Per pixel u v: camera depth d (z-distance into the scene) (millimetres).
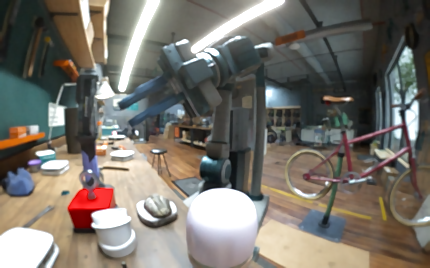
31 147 435
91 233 183
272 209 1647
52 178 335
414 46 635
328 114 7991
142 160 727
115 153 695
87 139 291
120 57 5477
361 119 6193
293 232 1160
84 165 292
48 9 348
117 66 6437
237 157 721
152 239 213
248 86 4270
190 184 2447
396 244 463
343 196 1626
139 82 10145
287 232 1178
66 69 792
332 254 733
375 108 4418
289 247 970
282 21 3019
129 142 1279
